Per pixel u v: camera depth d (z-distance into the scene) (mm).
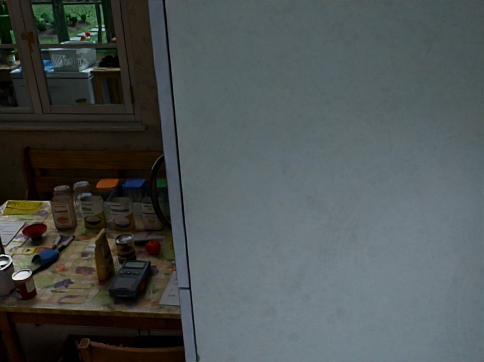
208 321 757
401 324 727
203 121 618
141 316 1879
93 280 2056
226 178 649
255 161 635
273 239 683
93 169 3159
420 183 628
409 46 557
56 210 2379
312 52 569
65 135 3073
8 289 1981
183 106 611
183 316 759
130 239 2129
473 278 682
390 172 625
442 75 568
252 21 561
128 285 1953
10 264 1971
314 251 686
